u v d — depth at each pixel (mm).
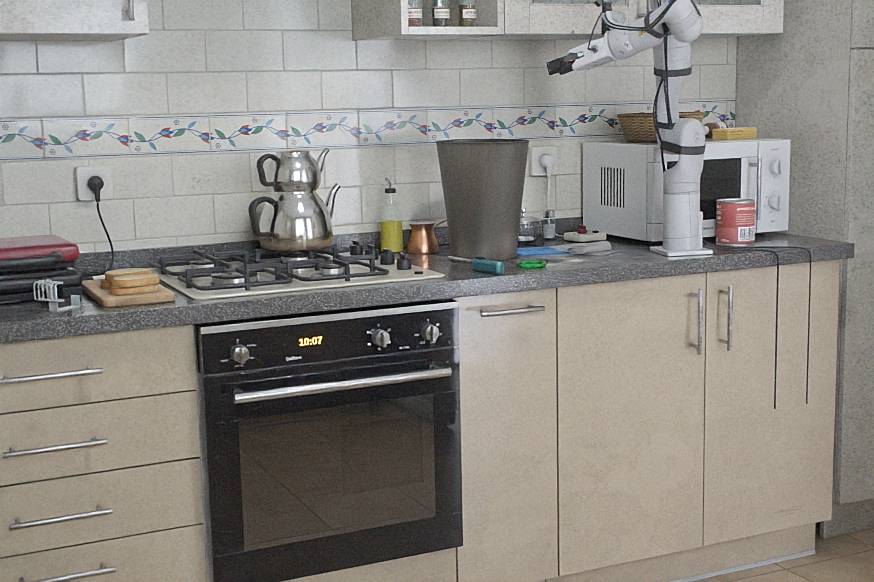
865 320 3506
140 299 2561
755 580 3345
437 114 3399
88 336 2506
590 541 3109
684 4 2735
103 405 2538
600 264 3000
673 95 3105
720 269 3113
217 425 2604
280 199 3008
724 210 3277
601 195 3503
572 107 3578
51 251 2637
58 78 2964
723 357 3207
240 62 3146
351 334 2706
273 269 2987
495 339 2910
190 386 2611
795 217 3620
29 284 2624
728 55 3785
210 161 3149
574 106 3580
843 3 3374
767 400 3290
